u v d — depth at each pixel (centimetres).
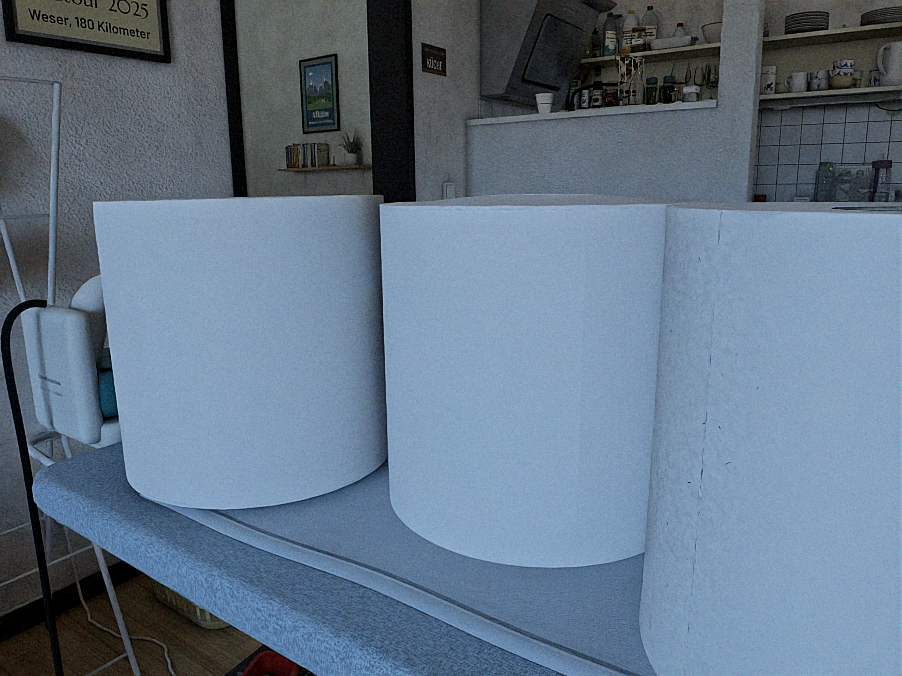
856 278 18.2
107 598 180.6
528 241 32.3
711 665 24.0
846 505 19.3
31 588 168.3
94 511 43.7
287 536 39.6
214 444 41.1
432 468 37.6
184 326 39.6
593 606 32.5
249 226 38.7
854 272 18.2
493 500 35.7
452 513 37.2
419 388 37.2
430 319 35.7
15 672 151.7
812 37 311.0
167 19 179.5
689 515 24.7
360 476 46.2
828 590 20.0
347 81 509.5
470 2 294.7
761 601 21.8
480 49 304.7
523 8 288.7
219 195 201.6
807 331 19.4
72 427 56.2
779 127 343.5
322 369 42.5
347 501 44.1
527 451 34.7
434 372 36.1
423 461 38.0
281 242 39.6
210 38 192.7
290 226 39.7
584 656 29.0
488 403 34.7
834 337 18.9
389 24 263.8
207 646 161.2
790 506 20.6
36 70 155.9
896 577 18.7
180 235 38.4
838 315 18.7
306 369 41.8
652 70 375.8
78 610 175.2
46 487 47.5
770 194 352.0
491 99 317.3
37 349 57.5
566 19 309.0
